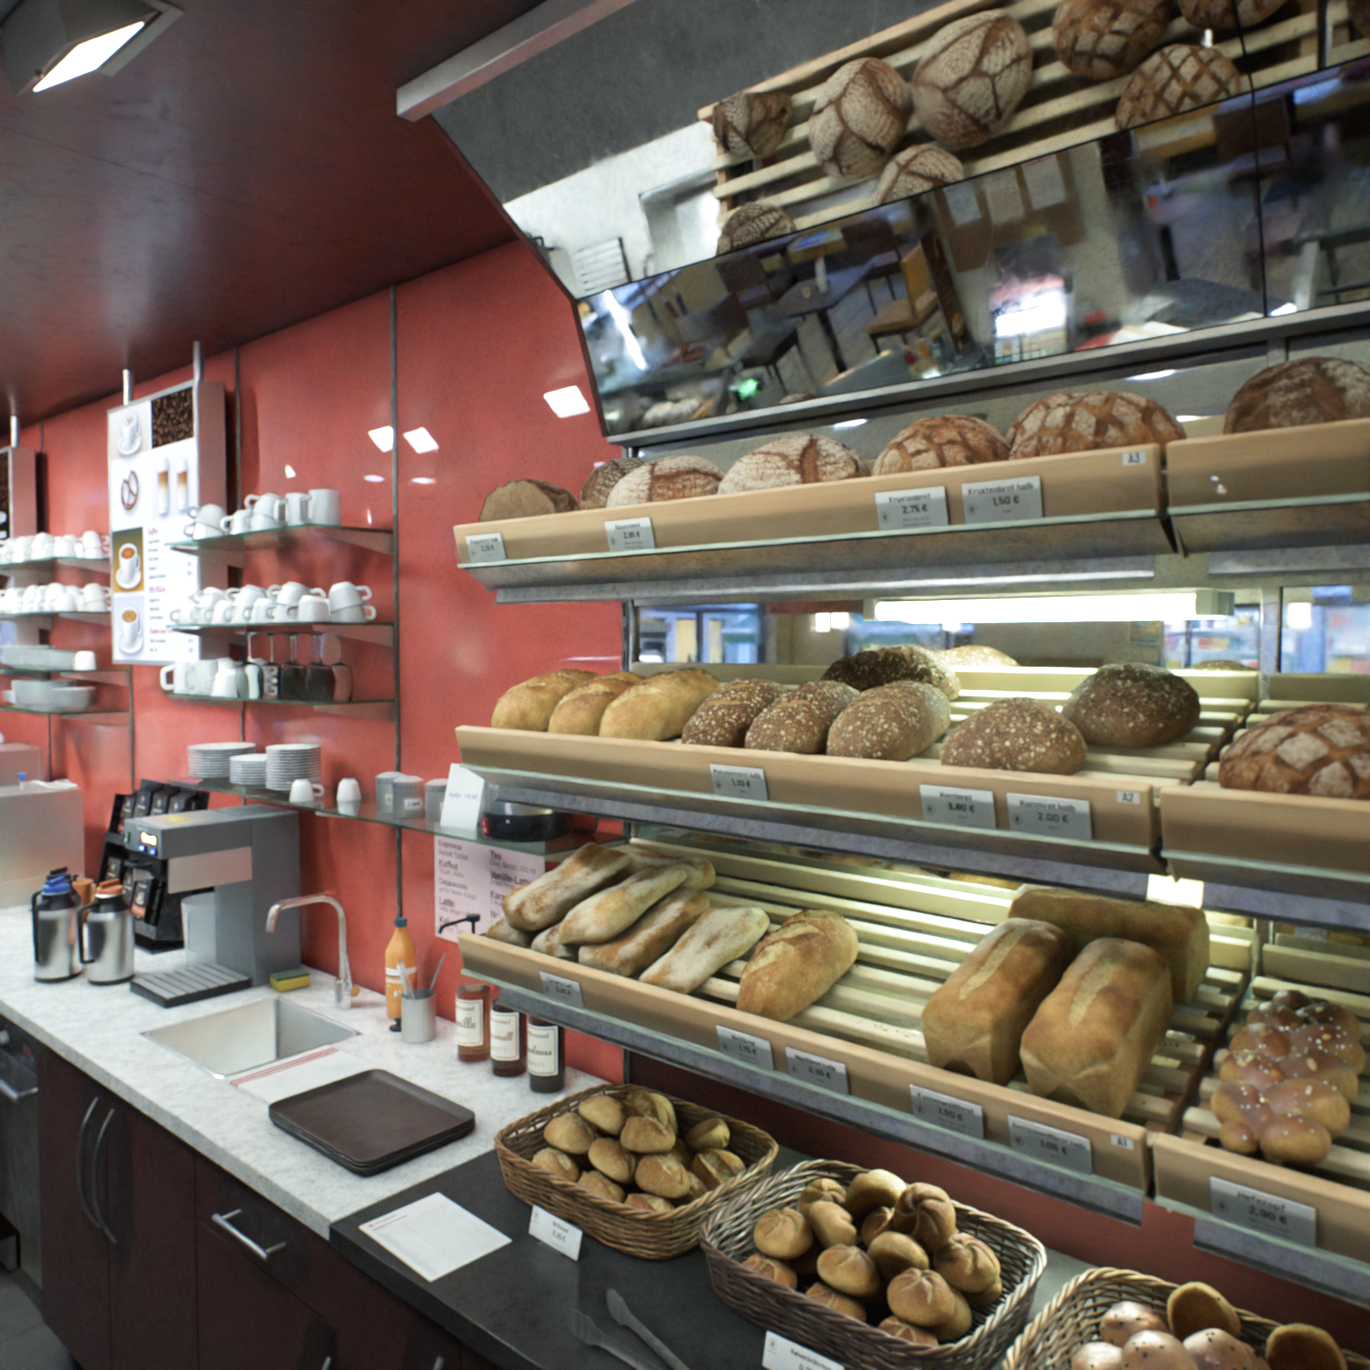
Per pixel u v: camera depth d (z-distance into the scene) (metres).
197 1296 2.133
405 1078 2.311
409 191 2.174
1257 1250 1.091
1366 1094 1.140
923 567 1.320
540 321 2.383
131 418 3.510
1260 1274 1.475
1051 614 1.571
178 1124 2.118
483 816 2.218
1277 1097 1.068
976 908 1.671
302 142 1.962
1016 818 1.174
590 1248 1.662
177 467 3.296
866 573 1.373
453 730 2.640
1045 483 1.141
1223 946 1.434
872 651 1.654
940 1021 1.252
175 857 2.751
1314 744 1.012
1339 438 0.958
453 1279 1.581
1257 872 1.040
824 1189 1.645
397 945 2.665
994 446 1.275
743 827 1.516
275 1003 2.825
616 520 1.562
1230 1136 1.057
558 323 2.345
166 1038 2.618
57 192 2.180
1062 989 1.242
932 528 1.232
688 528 1.478
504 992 1.883
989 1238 1.587
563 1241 1.648
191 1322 2.150
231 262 2.580
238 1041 2.757
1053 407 1.216
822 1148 1.954
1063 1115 1.143
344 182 2.132
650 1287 1.562
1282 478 0.996
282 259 2.560
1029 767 1.201
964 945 1.581
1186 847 1.066
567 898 1.790
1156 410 1.145
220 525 3.039
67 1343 2.622
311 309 2.943
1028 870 1.240
